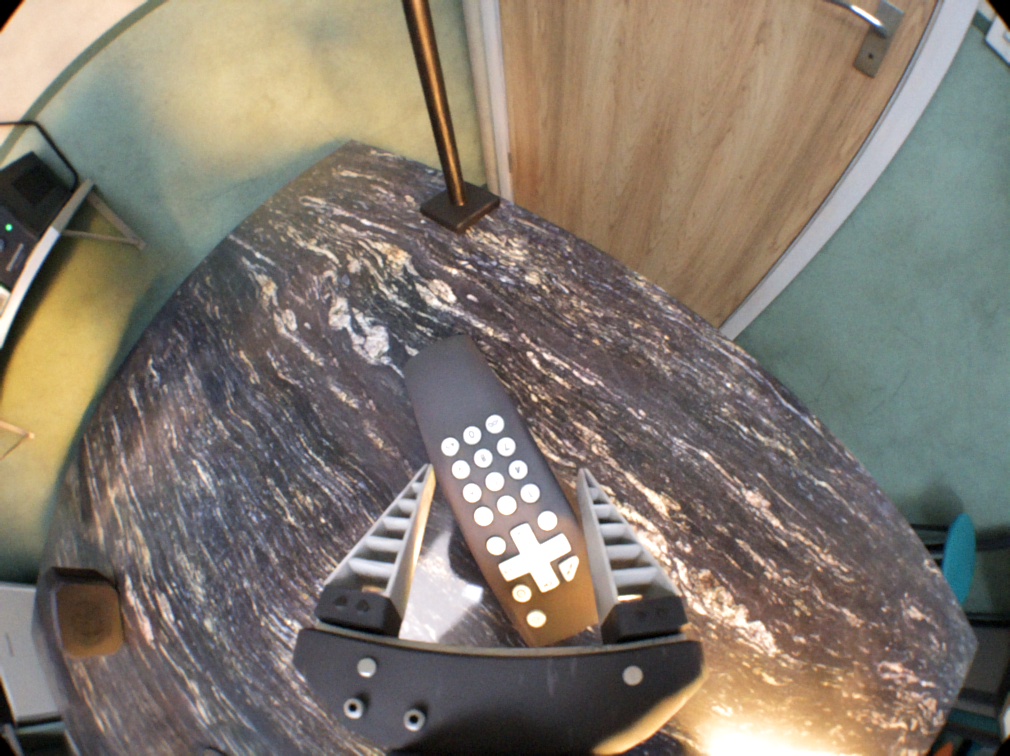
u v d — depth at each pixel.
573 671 0.067
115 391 0.269
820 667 0.121
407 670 0.066
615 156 0.750
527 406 0.223
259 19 0.299
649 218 0.835
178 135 0.364
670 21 0.350
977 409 0.243
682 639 0.080
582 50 0.533
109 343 0.474
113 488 0.214
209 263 0.329
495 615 0.174
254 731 0.127
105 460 0.229
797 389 0.786
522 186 1.130
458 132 0.964
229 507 0.206
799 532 0.170
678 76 0.449
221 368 0.258
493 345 0.242
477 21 0.599
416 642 0.083
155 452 0.229
